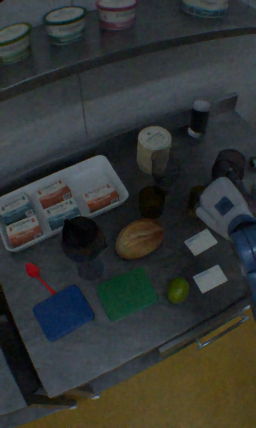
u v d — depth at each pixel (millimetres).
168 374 1608
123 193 1057
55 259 964
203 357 1659
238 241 599
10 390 749
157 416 1497
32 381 1345
